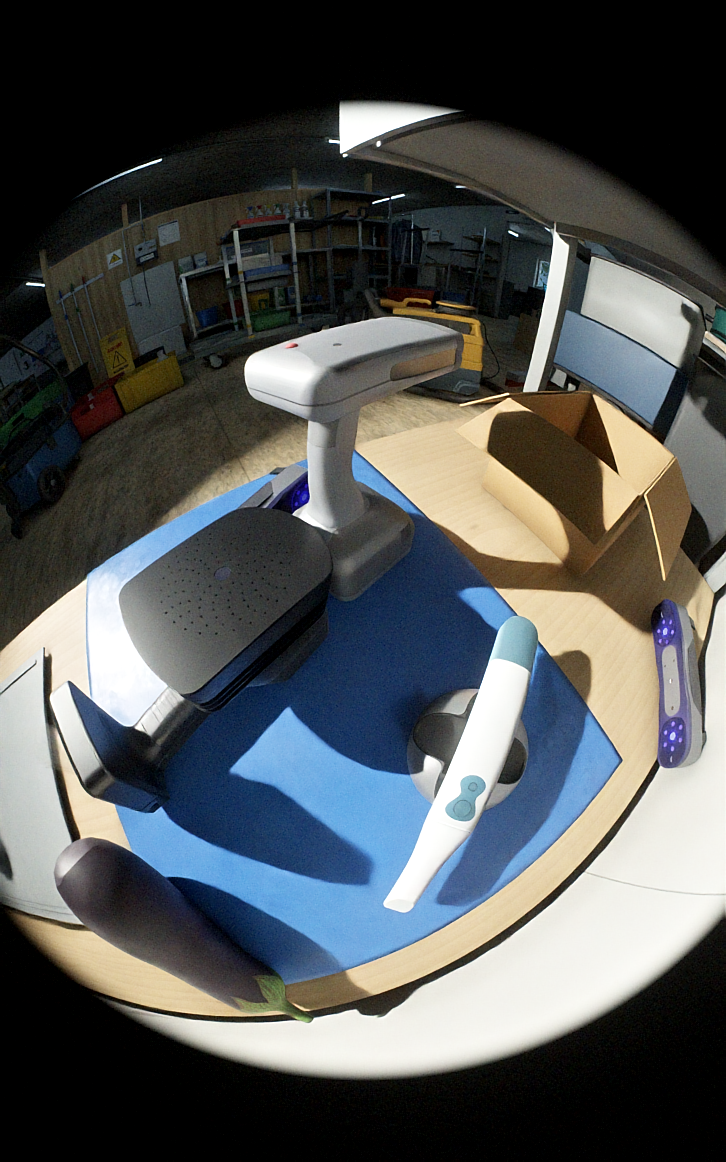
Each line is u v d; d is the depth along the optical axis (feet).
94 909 0.184
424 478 1.418
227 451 2.671
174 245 3.849
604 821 0.583
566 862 0.533
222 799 0.696
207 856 0.585
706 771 0.408
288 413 3.059
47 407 2.093
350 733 0.822
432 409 3.074
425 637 0.981
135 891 0.311
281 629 0.661
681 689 0.656
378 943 0.447
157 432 3.192
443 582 1.094
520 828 0.632
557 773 0.710
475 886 0.543
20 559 2.087
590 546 0.971
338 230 6.006
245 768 0.755
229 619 0.611
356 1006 0.300
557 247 0.738
